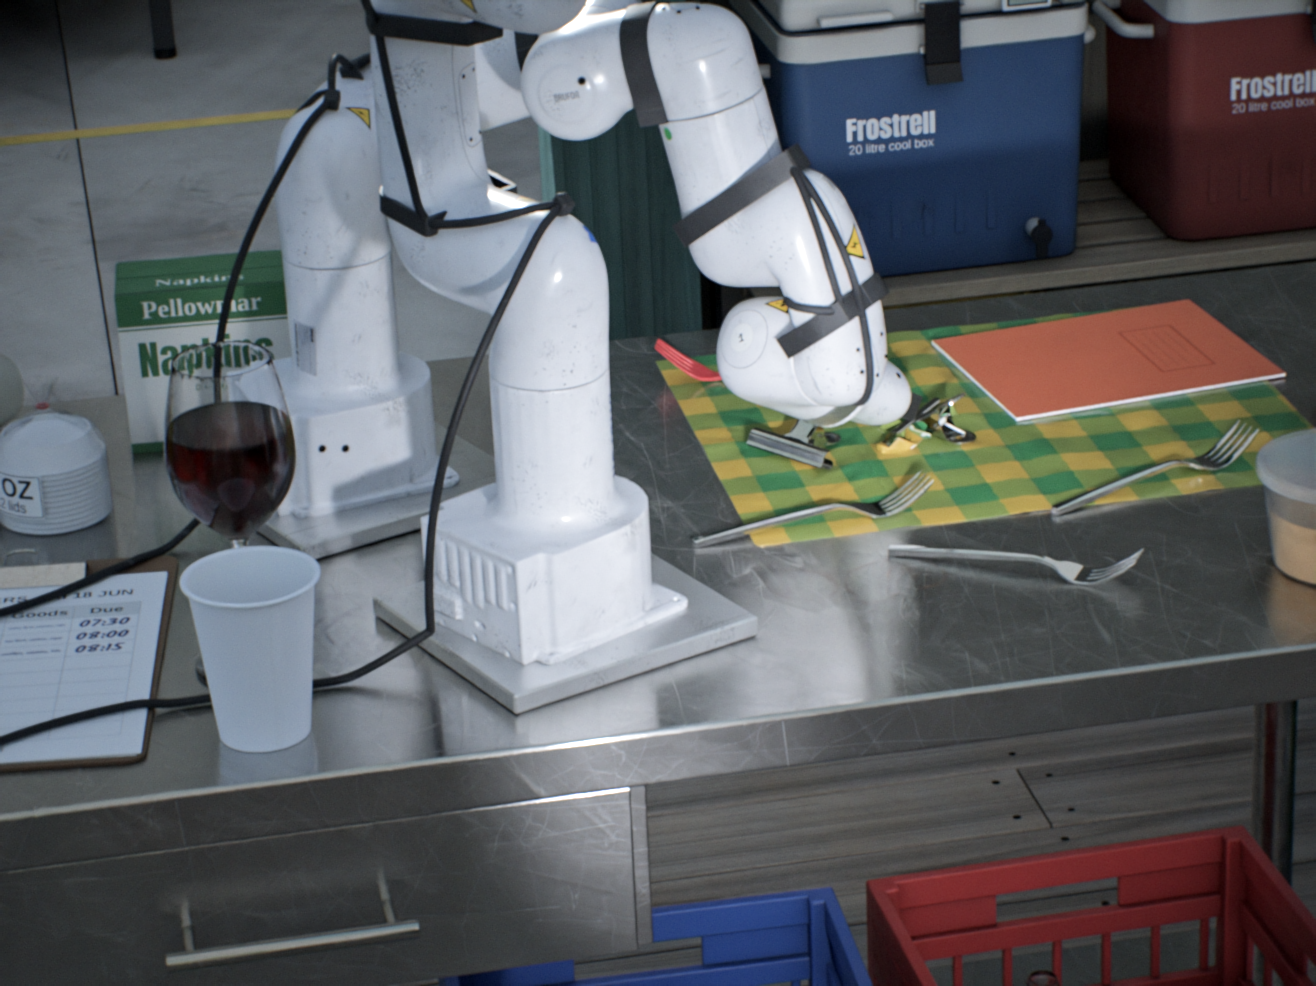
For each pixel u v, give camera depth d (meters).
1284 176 4.357
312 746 2.280
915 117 4.224
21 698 2.353
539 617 2.337
